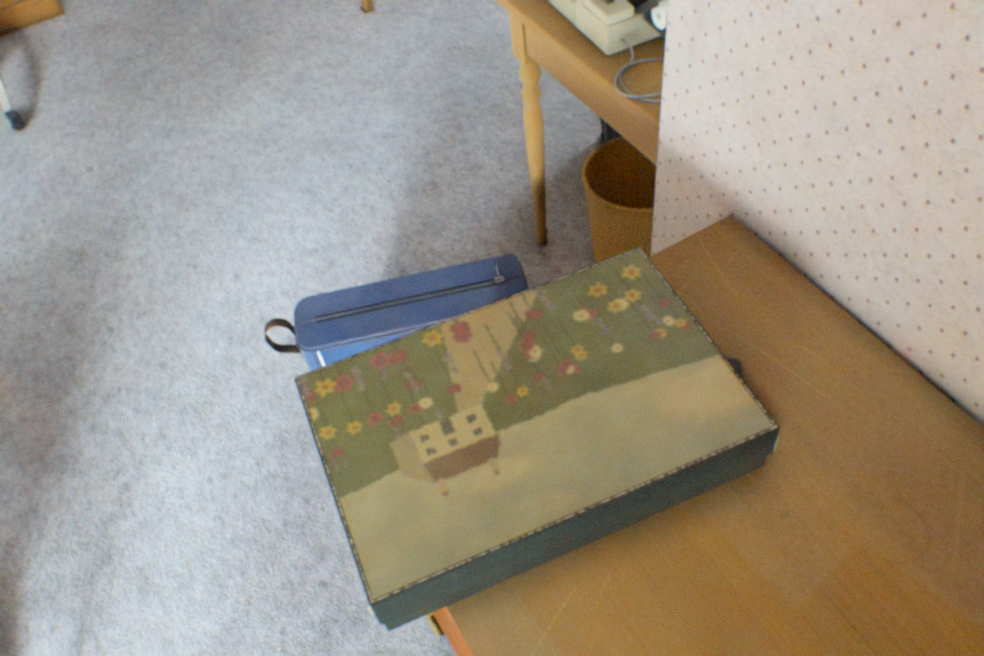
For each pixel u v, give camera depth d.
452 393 0.931
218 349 2.069
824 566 0.855
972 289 0.873
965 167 0.812
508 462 0.870
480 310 1.002
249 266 2.239
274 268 2.226
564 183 2.331
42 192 2.515
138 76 2.860
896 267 0.955
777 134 1.029
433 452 0.886
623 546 0.888
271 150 2.541
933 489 0.896
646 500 0.862
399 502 0.853
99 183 2.517
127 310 2.179
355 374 0.960
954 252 0.871
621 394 0.910
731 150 1.125
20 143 2.680
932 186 0.857
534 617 0.849
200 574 1.701
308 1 3.068
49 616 1.674
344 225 2.306
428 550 0.817
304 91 2.717
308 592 1.656
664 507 0.902
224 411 1.949
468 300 1.636
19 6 3.078
